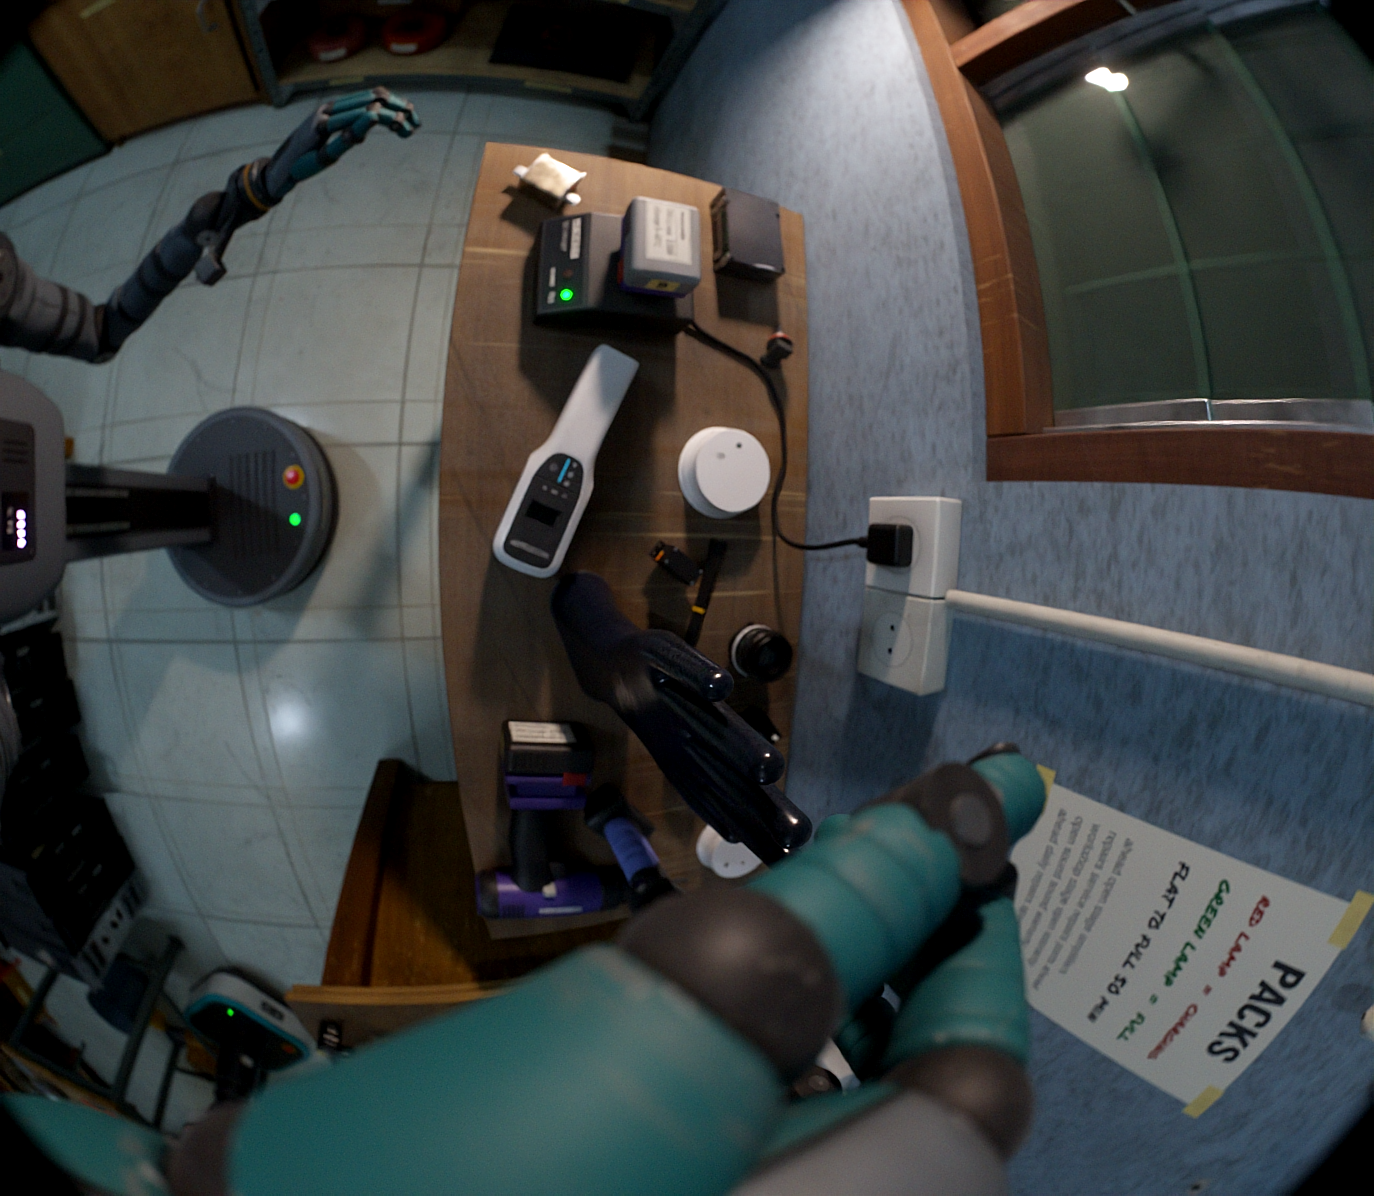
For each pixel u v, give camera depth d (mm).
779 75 549
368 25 631
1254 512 164
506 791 452
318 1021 375
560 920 530
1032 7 173
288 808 1027
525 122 1034
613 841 457
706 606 555
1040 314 355
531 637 481
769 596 587
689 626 541
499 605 465
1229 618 183
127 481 434
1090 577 285
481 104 965
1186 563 214
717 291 512
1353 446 94
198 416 825
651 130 1150
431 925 659
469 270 404
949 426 403
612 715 526
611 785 536
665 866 580
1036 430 358
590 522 491
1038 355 354
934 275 389
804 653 624
